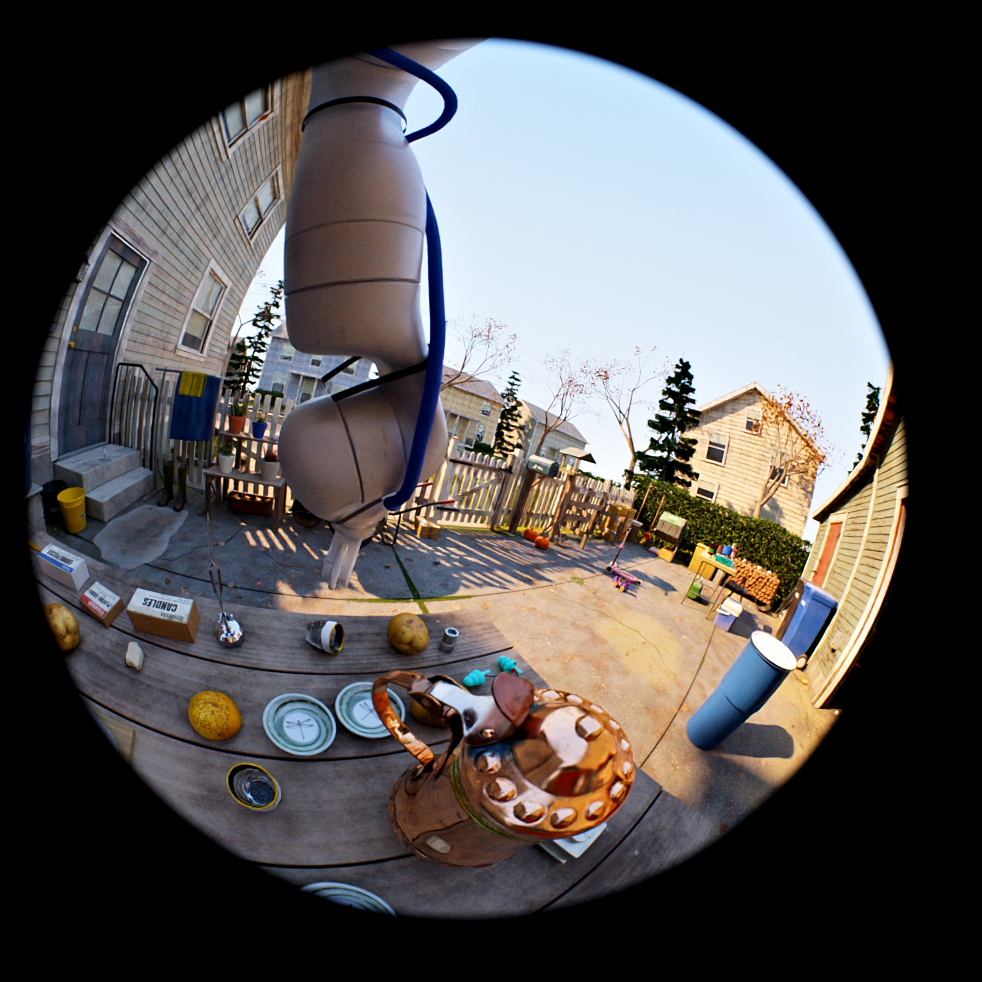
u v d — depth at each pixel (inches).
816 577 47.55
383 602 63.15
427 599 70.65
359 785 5.35
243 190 44.00
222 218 47.41
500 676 4.07
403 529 115.39
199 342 106.31
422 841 2.15
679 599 101.68
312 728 7.36
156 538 37.48
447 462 125.80
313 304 3.00
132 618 4.72
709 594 112.43
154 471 50.89
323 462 4.46
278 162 46.83
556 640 63.49
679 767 16.29
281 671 10.14
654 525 217.06
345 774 5.69
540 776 2.30
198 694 4.76
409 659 15.20
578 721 3.09
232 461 64.17
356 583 67.02
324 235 2.32
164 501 50.83
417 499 126.39
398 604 64.41
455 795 2.52
